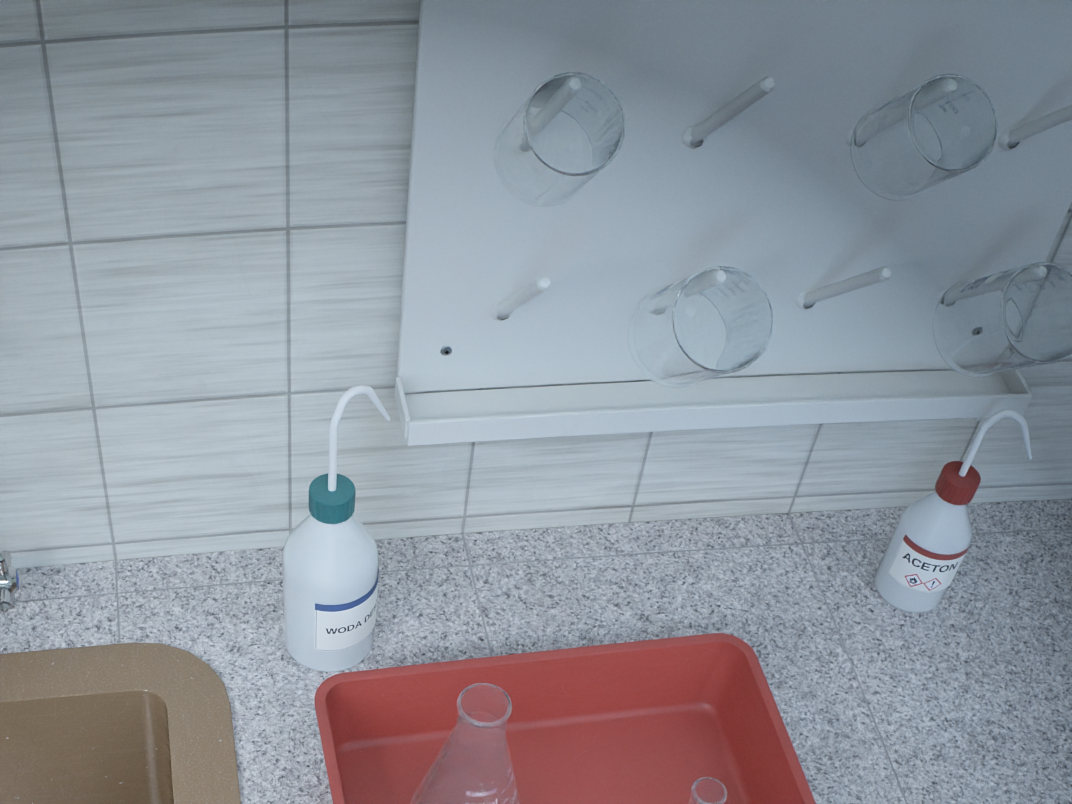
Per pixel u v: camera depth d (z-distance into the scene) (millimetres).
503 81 892
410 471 1201
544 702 1134
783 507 1285
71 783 1253
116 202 958
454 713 1128
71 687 1162
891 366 1129
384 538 1264
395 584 1235
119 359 1070
